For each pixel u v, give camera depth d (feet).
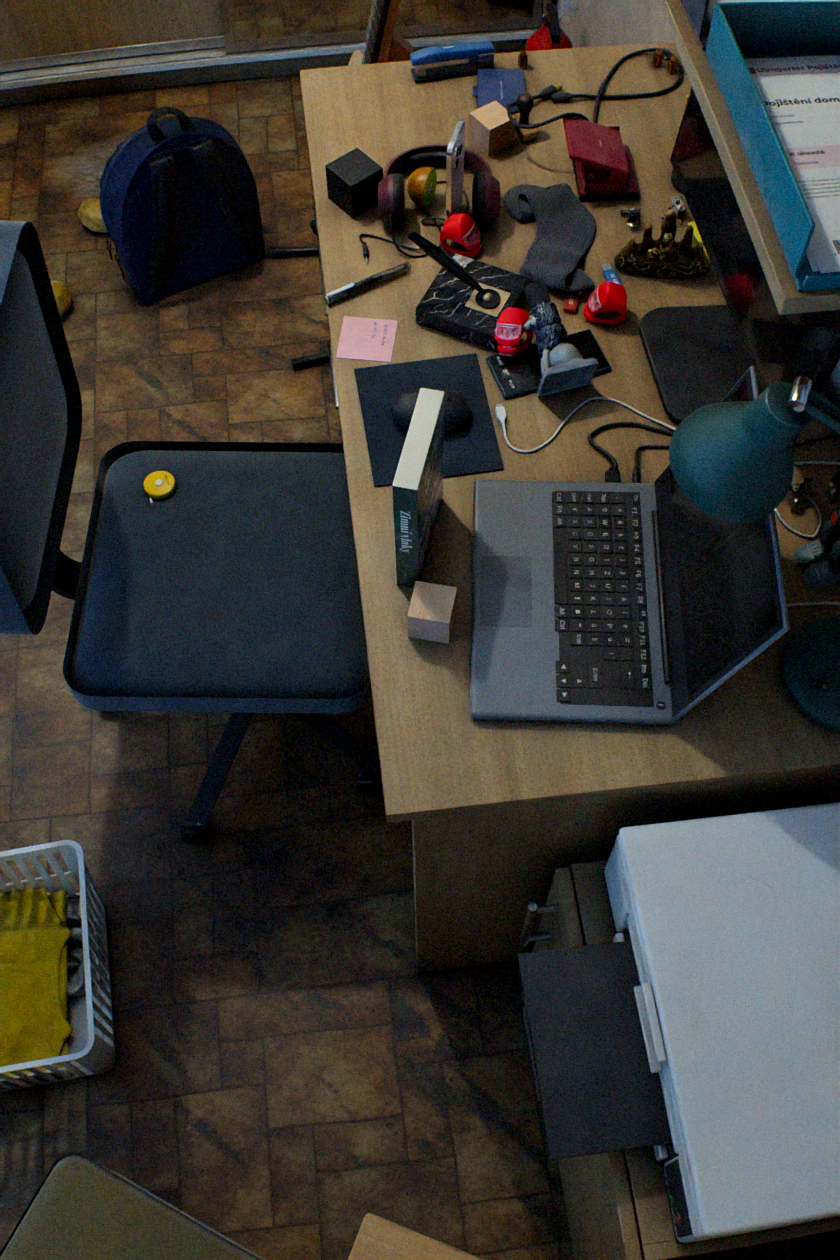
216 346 8.661
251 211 8.651
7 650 7.468
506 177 5.952
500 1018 6.343
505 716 4.468
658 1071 4.098
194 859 6.792
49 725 7.213
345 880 6.718
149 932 6.595
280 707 5.558
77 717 7.236
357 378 5.324
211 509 5.932
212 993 6.430
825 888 4.256
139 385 8.493
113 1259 4.707
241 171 8.326
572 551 4.805
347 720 7.197
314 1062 6.250
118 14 9.483
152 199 8.141
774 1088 3.932
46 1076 5.994
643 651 4.578
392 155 6.043
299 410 8.364
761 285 4.558
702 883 4.272
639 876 4.287
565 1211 5.886
